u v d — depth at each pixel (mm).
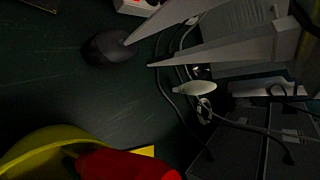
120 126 197
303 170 189
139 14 247
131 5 209
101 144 89
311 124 288
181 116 302
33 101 132
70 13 168
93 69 180
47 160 130
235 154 291
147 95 244
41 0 143
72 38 166
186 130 319
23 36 132
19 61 128
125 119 205
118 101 201
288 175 189
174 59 107
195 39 421
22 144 86
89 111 169
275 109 405
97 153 78
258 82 509
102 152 77
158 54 281
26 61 132
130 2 206
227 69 405
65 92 153
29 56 134
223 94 451
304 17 56
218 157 296
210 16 391
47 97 141
